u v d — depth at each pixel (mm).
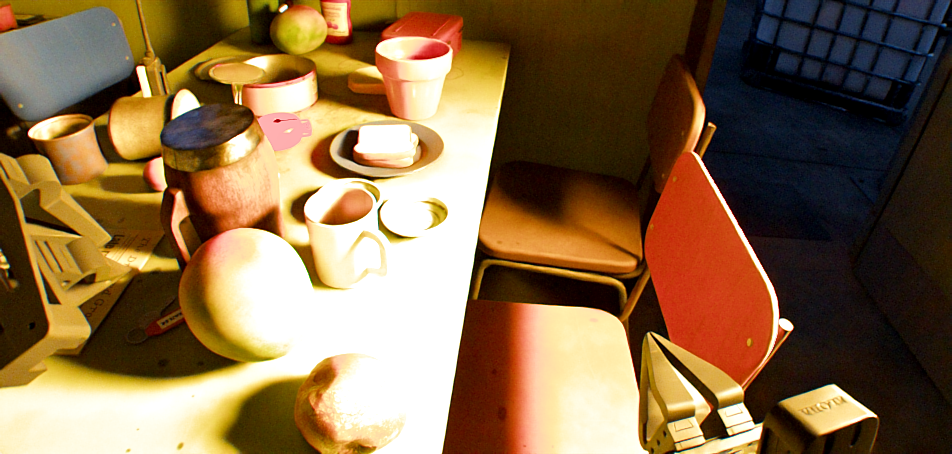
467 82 1169
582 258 1142
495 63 1291
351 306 578
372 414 415
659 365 324
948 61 1505
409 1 1398
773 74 3519
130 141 723
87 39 1190
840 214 2246
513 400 817
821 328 1619
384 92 1071
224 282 442
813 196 2361
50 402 420
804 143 2869
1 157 220
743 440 283
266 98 920
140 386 449
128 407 429
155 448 401
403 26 1213
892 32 3076
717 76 3692
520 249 1147
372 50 1299
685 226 762
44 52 1080
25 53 1037
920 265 1530
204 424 428
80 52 1172
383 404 424
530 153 1648
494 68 1260
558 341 933
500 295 1639
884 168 2715
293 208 718
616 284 1158
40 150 666
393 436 430
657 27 1421
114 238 612
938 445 1249
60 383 437
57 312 186
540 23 1425
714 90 3430
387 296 598
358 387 422
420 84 929
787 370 1460
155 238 623
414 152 837
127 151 732
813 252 1980
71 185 701
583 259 1141
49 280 195
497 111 1055
